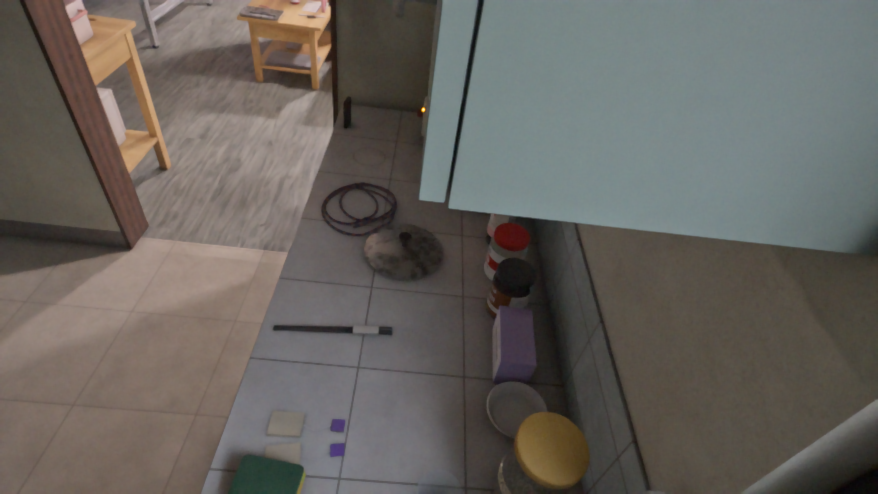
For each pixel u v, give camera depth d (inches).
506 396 35.12
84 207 78.86
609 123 10.83
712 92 10.28
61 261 81.10
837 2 9.04
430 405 34.13
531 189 12.12
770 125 10.77
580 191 12.13
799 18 9.24
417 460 31.24
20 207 79.20
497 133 11.07
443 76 10.28
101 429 62.39
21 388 64.96
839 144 11.05
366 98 64.65
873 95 10.25
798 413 15.72
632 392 26.63
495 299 38.95
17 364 67.30
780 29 9.39
